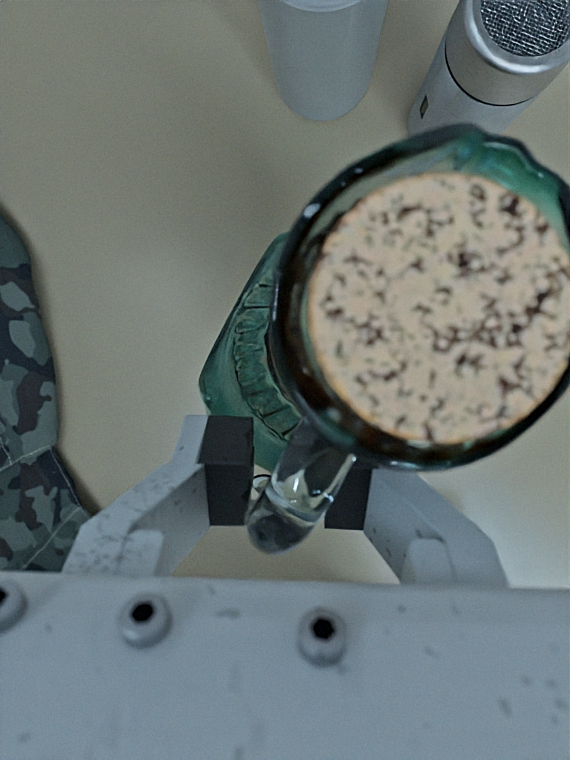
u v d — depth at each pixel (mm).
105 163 327
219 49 315
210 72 317
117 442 348
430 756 52
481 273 60
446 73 223
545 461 332
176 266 332
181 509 97
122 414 345
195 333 336
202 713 55
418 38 308
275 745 53
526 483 334
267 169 322
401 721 55
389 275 60
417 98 282
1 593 62
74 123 326
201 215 327
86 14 318
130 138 325
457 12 199
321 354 60
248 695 56
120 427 346
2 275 319
